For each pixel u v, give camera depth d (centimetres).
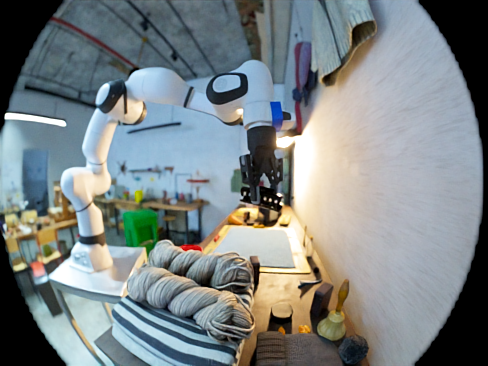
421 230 17.6
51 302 55.5
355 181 48.7
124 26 135.1
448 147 10.9
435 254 12.4
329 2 31.3
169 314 26.0
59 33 63.8
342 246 55.2
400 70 19.8
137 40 173.4
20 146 124.1
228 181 318.9
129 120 48.4
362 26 24.9
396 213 26.5
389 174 30.0
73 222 155.2
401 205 25.0
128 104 43.3
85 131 361.6
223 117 45.4
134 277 28.7
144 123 353.1
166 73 39.8
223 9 146.2
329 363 17.4
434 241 13.5
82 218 42.4
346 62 38.7
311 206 110.4
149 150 352.0
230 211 320.7
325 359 18.7
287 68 218.9
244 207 191.4
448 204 11.1
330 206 72.9
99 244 47.1
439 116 12.0
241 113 46.2
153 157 350.2
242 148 311.2
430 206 15.9
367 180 40.8
